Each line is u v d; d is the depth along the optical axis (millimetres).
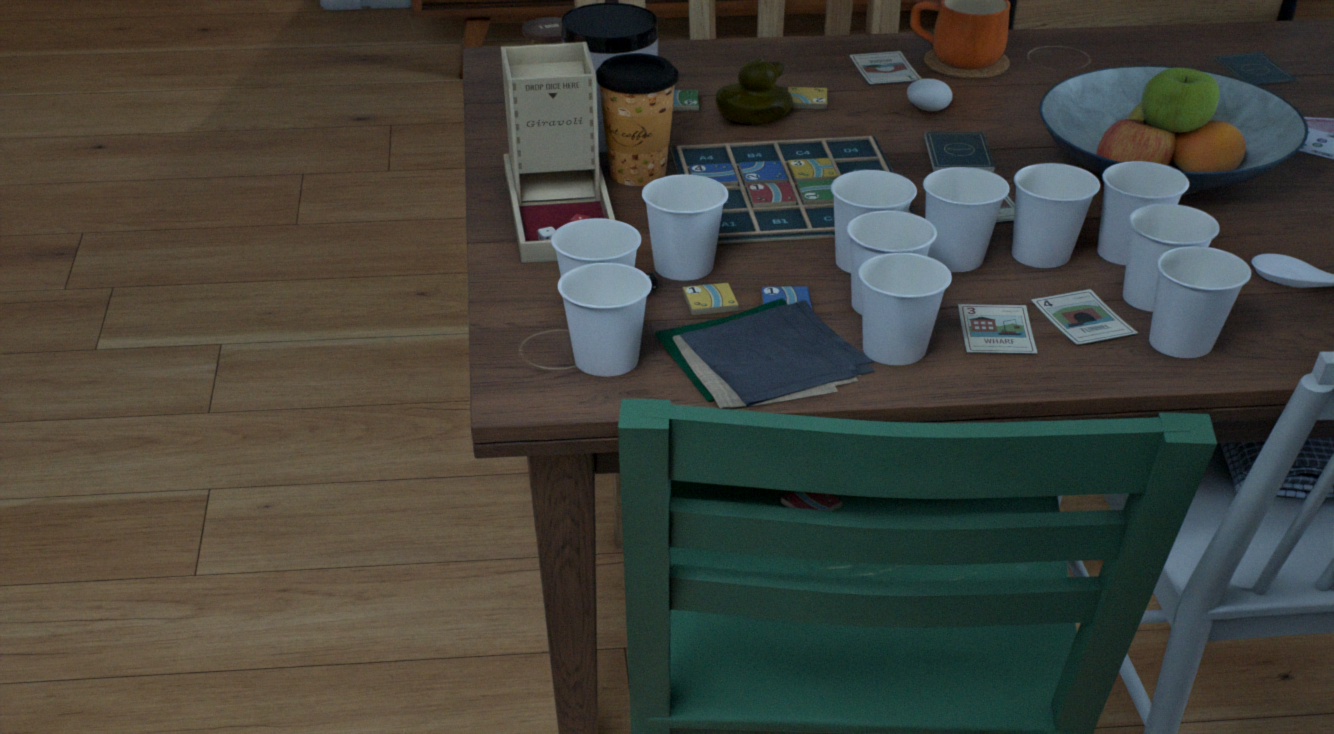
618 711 2158
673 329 1666
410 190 3209
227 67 3622
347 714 2152
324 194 3195
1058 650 1682
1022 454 1257
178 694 2178
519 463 2557
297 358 2771
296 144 3351
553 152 1811
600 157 1956
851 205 1689
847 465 1269
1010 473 1272
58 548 2399
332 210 3148
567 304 1558
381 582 2347
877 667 1662
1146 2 2334
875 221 1677
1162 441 1250
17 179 3234
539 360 1634
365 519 2452
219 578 2351
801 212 1845
